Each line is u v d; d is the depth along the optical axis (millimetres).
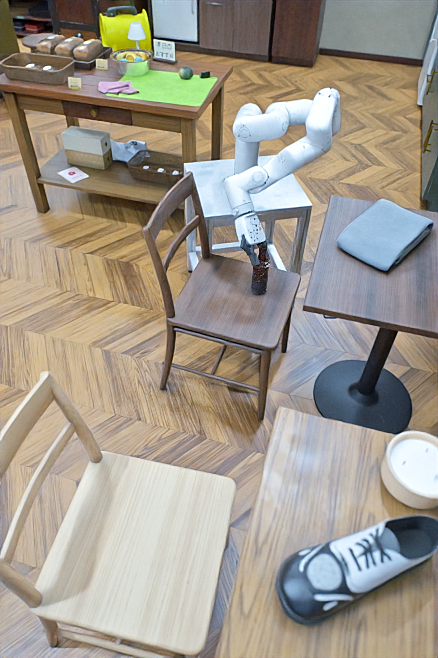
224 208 1901
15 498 1697
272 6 4424
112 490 1263
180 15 4658
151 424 1914
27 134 2574
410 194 3133
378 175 3292
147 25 4371
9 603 1472
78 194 3048
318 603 787
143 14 4407
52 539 1604
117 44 4383
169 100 2241
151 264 2591
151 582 1114
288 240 2765
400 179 3261
